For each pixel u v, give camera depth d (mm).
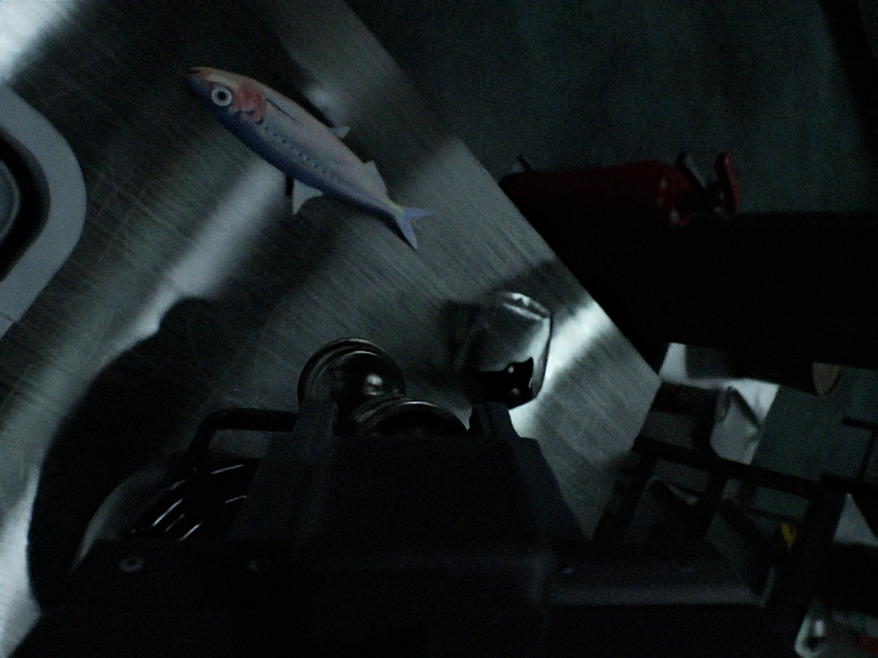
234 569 113
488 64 1600
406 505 91
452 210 671
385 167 616
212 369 535
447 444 111
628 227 1155
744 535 1143
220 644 94
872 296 823
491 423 209
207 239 521
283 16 539
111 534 438
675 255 1056
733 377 2067
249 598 106
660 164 1215
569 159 1817
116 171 474
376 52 597
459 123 1565
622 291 1083
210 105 483
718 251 1009
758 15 2367
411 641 83
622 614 105
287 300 568
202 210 516
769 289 920
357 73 587
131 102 475
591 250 1179
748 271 957
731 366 2052
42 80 438
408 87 622
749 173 2433
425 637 80
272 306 561
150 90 482
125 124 474
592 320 831
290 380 579
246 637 96
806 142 2705
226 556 116
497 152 1649
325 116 572
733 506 1071
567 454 829
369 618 83
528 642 85
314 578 81
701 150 2217
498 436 197
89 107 458
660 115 2053
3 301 376
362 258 611
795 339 943
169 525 417
